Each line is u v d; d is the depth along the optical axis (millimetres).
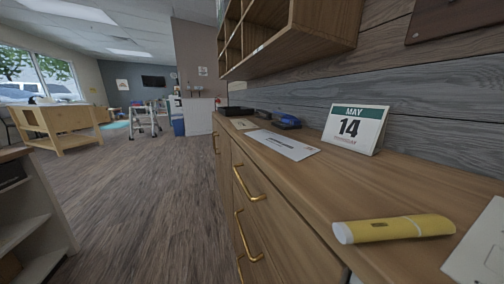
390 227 115
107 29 2791
